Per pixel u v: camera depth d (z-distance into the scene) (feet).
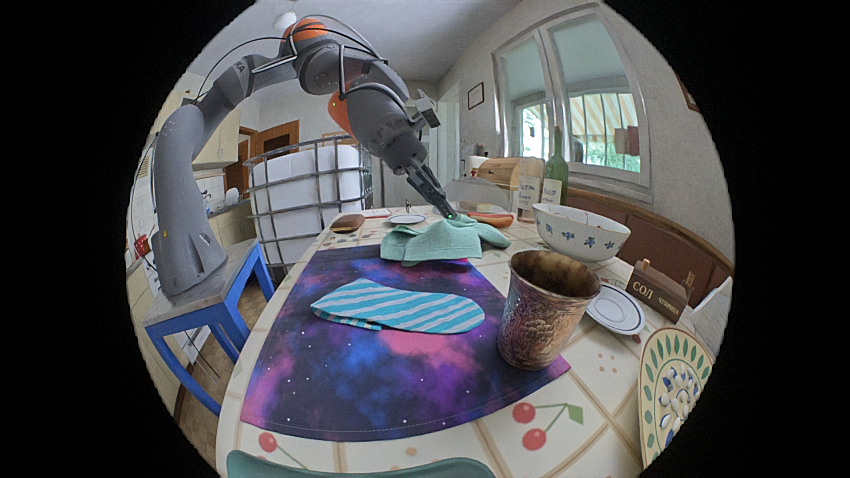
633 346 0.340
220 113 0.507
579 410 0.244
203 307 0.487
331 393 0.329
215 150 2.691
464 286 0.780
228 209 3.444
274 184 3.212
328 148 3.444
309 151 3.361
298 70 0.709
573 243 0.842
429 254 0.872
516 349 0.377
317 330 0.518
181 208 0.428
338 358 0.432
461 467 0.179
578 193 2.344
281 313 0.562
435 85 7.829
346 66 0.772
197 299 0.466
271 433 0.174
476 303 0.674
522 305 0.345
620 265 0.910
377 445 0.234
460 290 0.754
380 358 0.449
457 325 0.563
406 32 3.321
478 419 0.294
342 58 0.675
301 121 6.788
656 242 1.129
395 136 0.938
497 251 1.142
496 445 0.228
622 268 0.867
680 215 0.747
